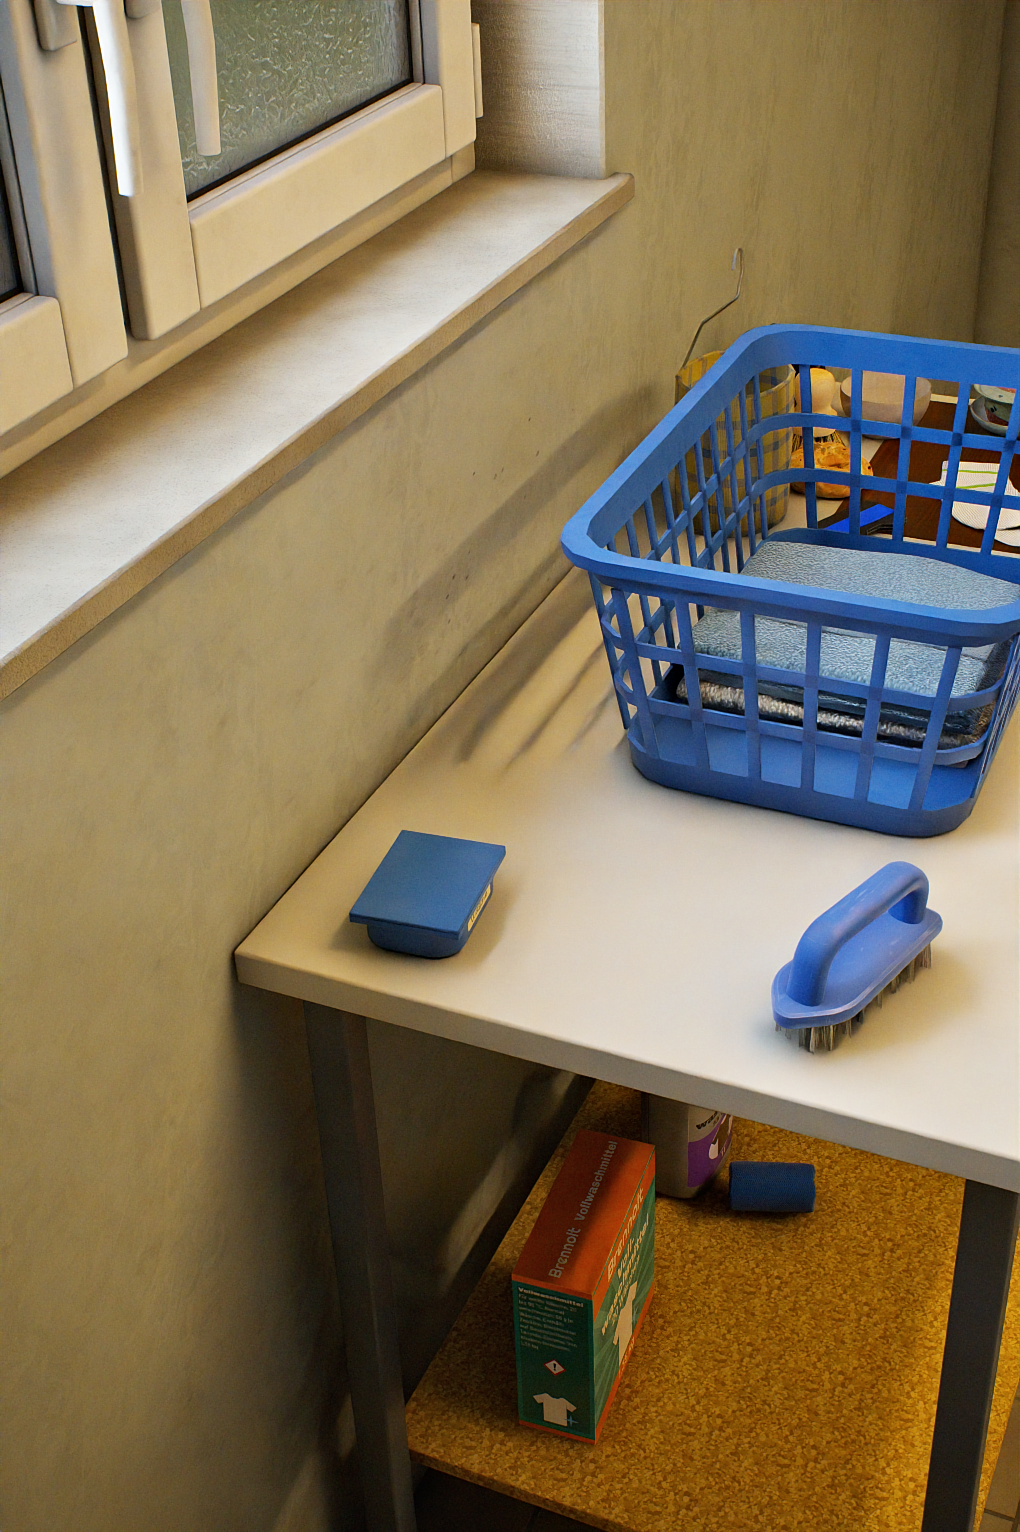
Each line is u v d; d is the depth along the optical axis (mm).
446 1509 1977
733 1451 1742
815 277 2529
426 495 1556
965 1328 1334
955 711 1524
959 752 1424
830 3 2347
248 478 1254
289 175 1474
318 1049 1464
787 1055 1281
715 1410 1781
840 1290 1895
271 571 1347
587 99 1745
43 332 1234
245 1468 1598
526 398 1709
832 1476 1716
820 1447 1742
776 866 1460
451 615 1649
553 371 1755
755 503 1909
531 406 1723
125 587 1147
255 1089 1479
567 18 1714
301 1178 1589
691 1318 1873
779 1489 1707
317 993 1382
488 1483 1734
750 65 2109
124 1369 1374
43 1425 1286
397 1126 1760
